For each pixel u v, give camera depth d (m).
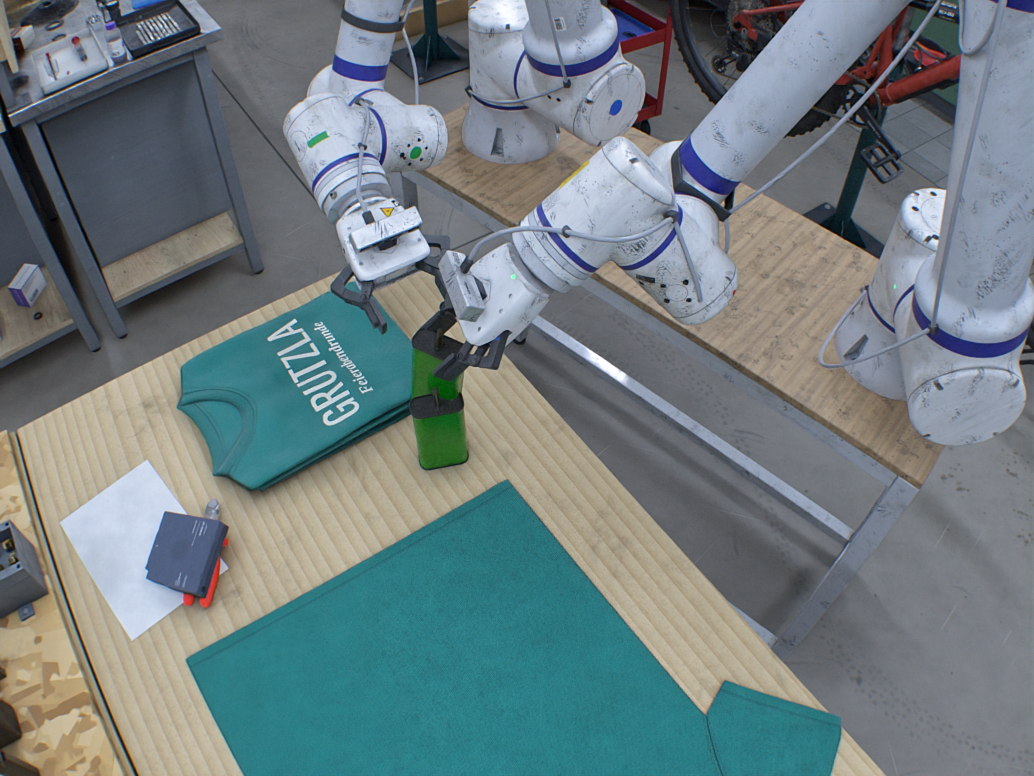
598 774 0.846
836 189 2.953
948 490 2.077
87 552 1.015
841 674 1.748
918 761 1.587
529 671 0.930
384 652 0.942
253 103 3.318
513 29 1.347
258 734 0.865
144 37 1.924
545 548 1.039
